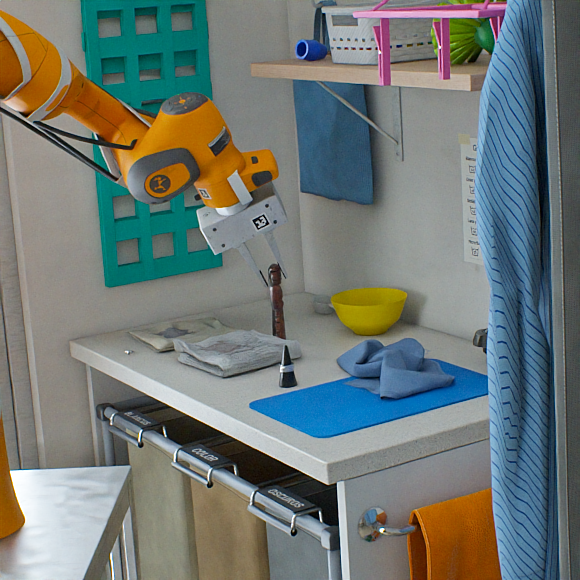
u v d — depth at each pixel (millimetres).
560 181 1323
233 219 2221
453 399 1986
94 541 1959
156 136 2115
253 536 2116
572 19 1293
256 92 2586
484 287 2240
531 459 1446
